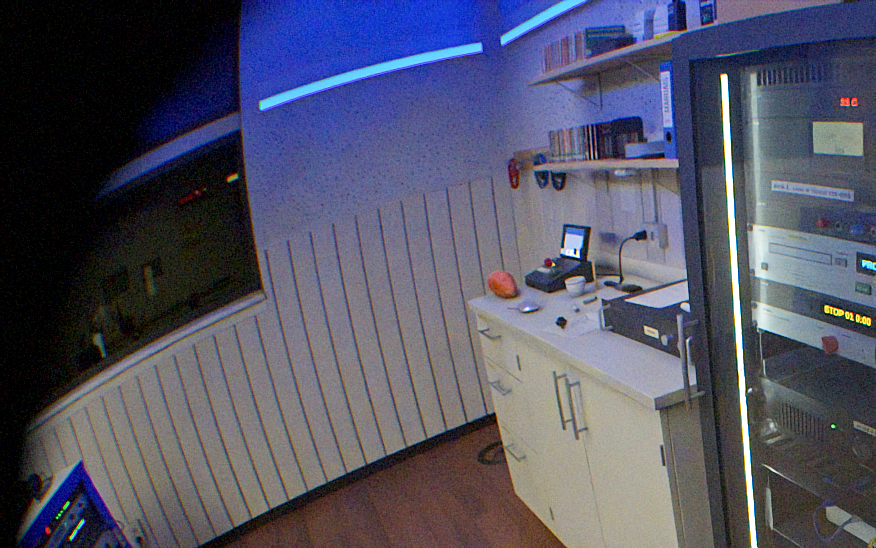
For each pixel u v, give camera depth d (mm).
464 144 2666
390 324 2842
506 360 2139
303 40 1828
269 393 2533
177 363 2118
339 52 1991
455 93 2496
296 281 2413
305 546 2582
